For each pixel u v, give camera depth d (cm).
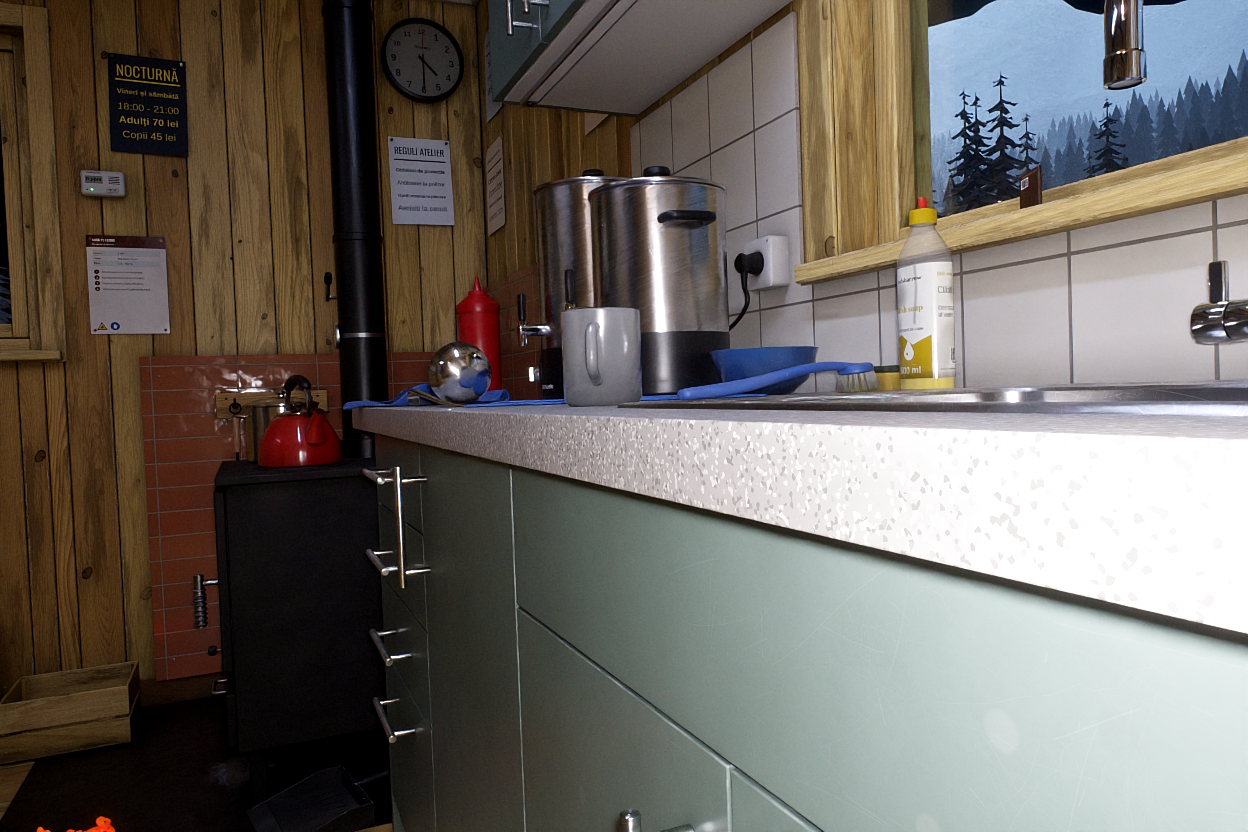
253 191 278.3
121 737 237.3
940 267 92.5
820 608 37.7
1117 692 24.8
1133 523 19.8
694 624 48.7
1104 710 25.2
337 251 239.2
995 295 100.1
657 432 42.7
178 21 269.3
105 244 261.4
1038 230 90.5
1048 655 26.9
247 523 196.4
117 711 236.8
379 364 241.4
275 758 224.5
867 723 35.2
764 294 144.3
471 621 99.5
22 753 228.1
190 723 251.5
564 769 71.0
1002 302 99.2
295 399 233.0
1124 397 73.8
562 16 137.6
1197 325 71.2
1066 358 91.8
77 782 214.5
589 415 52.3
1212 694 22.3
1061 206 87.5
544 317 160.8
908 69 127.0
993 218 95.5
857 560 35.3
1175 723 23.3
